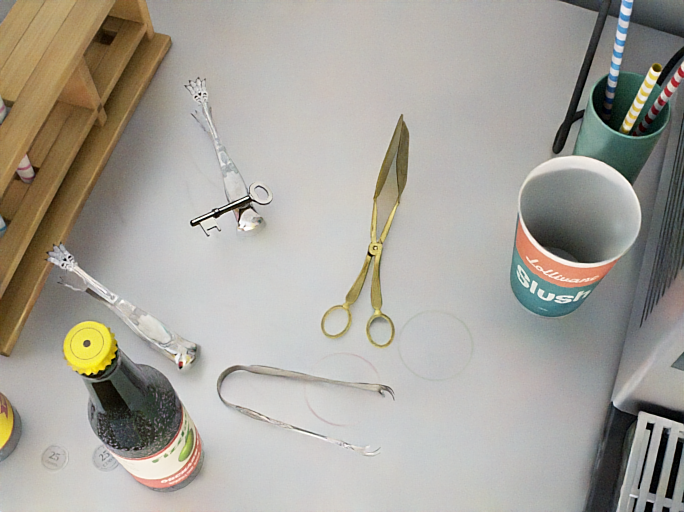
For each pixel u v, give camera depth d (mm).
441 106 832
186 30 866
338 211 789
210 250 774
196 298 757
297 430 703
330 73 846
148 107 830
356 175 803
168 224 783
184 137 818
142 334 714
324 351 740
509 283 765
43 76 685
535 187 684
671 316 564
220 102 833
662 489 630
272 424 717
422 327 749
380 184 776
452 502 694
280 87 839
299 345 742
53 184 752
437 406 723
